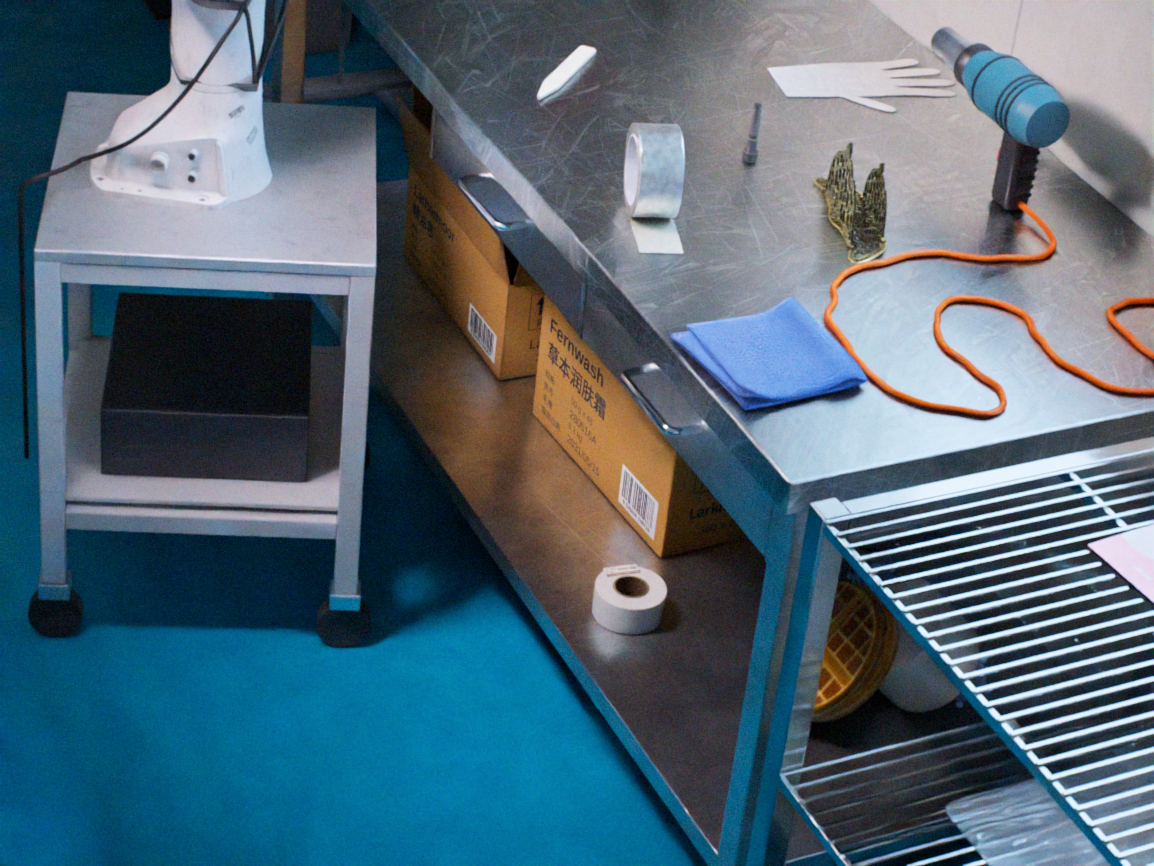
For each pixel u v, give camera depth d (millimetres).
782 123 3172
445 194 3730
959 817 3021
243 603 3504
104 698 3316
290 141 3360
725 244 2911
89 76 4728
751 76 3272
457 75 3194
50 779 3181
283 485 3360
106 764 3214
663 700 3139
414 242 3895
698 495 3344
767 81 3264
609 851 3174
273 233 3162
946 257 2936
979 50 3044
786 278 2862
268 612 3494
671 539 3364
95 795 3166
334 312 3796
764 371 2674
